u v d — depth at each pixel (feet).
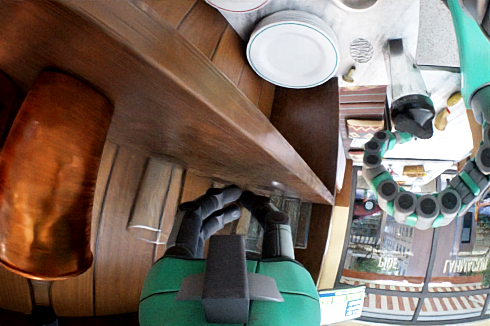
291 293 0.217
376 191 1.770
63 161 0.188
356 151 6.243
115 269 0.663
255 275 0.224
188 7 0.945
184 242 0.326
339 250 6.614
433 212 1.146
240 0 0.986
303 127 1.662
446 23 1.823
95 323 0.460
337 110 1.525
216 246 0.214
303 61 1.372
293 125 1.726
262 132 0.363
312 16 1.027
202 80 0.229
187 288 0.201
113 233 0.682
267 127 0.380
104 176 0.663
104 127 0.274
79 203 0.218
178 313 0.170
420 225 1.305
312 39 1.111
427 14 1.967
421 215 1.224
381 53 1.161
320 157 1.489
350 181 7.319
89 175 0.243
